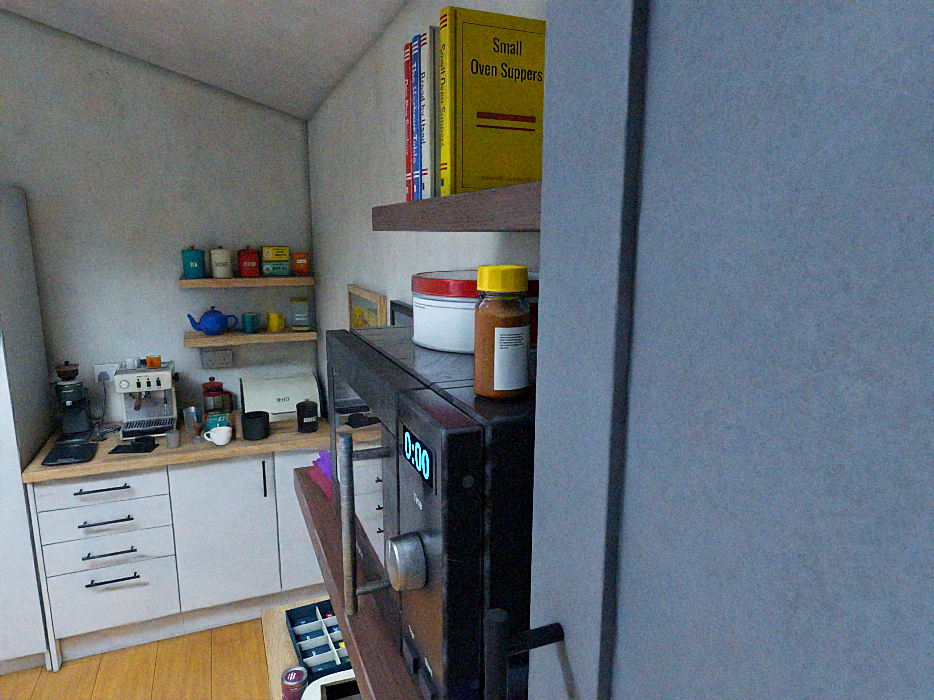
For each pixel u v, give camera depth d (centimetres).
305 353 332.0
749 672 21.9
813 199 18.3
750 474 21.2
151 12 209.8
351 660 61.7
